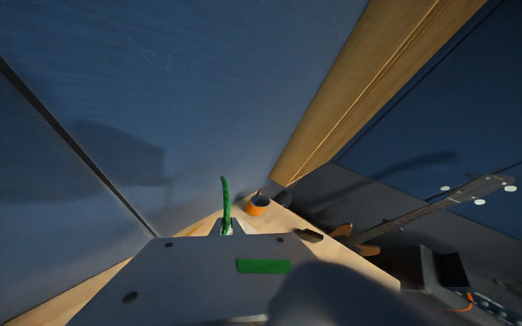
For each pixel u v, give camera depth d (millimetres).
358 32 274
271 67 222
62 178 155
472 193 620
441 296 671
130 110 149
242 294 73
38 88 105
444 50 620
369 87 330
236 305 68
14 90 101
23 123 112
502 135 632
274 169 592
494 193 724
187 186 310
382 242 1228
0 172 123
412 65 435
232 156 336
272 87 254
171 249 111
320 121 393
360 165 1043
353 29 278
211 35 146
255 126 307
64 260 242
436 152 779
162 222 354
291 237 133
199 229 474
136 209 265
